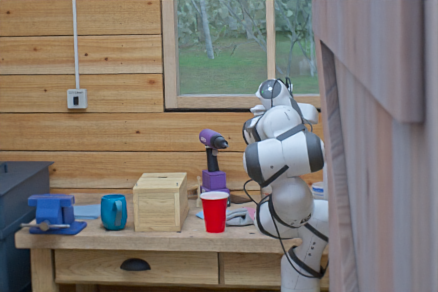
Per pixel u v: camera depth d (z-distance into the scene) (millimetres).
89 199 4373
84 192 4495
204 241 3779
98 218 4071
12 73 4493
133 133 4432
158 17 4362
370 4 941
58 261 3940
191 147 4397
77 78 4435
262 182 3121
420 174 830
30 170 4299
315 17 1523
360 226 1227
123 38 4395
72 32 4430
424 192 815
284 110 3176
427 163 799
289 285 3370
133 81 4408
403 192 914
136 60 4396
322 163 3097
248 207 4050
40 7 4442
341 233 1308
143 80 4400
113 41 4404
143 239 3816
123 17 4387
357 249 1267
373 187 1106
